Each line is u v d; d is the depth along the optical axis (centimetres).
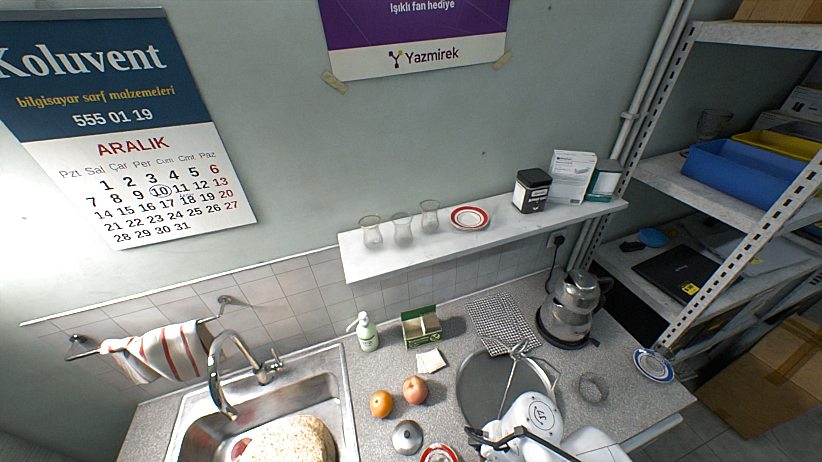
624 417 85.8
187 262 72.9
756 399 143.1
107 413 92.3
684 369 170.8
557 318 99.1
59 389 81.1
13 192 53.6
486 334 108.2
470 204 92.7
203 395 94.8
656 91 95.2
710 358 177.0
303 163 68.9
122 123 53.0
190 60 51.7
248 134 61.4
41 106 48.2
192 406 92.3
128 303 72.7
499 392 92.1
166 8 47.1
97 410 90.2
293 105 61.3
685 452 149.2
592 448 40.8
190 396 94.7
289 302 91.0
